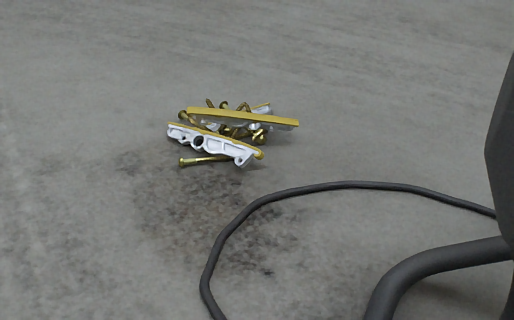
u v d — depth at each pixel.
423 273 0.510
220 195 0.609
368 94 0.827
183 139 0.677
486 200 0.645
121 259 0.521
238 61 0.876
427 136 0.747
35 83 0.765
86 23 0.938
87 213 0.567
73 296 0.482
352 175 0.661
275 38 0.959
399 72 0.896
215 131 0.684
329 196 0.625
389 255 0.558
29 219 0.553
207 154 0.668
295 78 0.847
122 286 0.496
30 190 0.587
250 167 0.655
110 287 0.494
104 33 0.913
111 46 0.877
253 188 0.624
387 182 0.643
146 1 1.042
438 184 0.662
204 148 0.654
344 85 0.843
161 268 0.517
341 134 0.731
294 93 0.809
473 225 0.607
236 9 1.050
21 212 0.559
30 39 0.871
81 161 0.635
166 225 0.563
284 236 0.566
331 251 0.555
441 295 0.521
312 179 0.647
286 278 0.521
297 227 0.579
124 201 0.587
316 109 0.778
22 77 0.775
